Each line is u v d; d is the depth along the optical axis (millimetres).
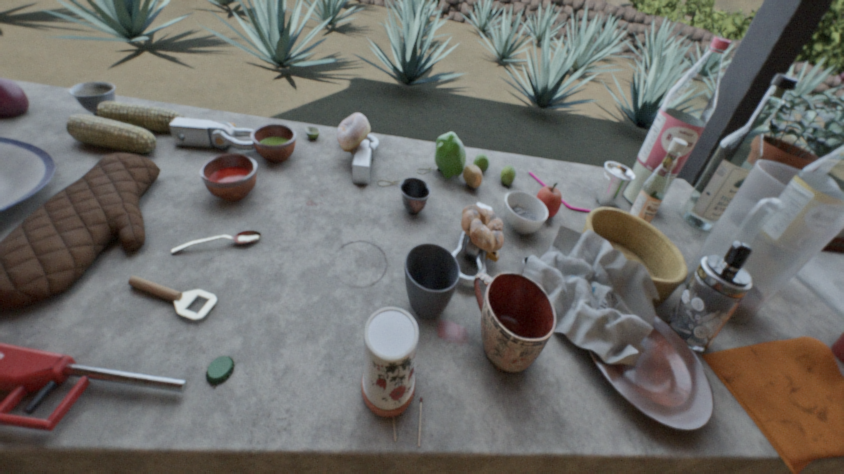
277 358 410
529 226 647
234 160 633
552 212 716
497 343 409
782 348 567
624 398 452
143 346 393
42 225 446
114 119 685
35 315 398
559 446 392
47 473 332
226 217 573
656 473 426
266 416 362
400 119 3421
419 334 470
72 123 624
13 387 329
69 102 754
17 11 3777
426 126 3406
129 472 341
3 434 313
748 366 528
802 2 806
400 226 636
